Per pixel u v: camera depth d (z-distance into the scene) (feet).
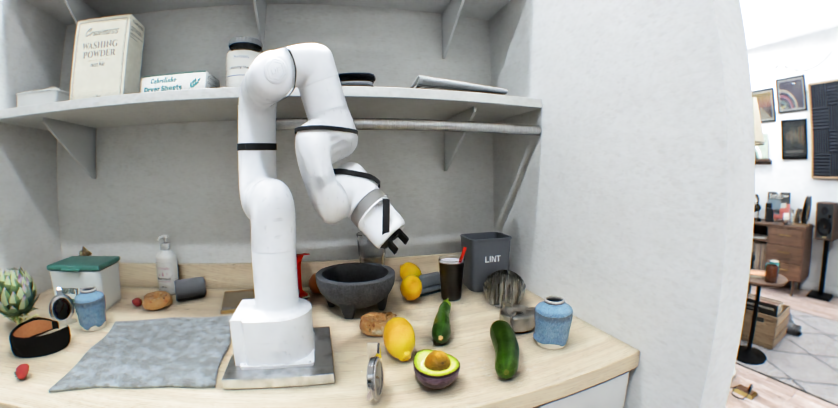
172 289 2.717
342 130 1.937
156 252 2.897
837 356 4.187
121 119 2.440
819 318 5.892
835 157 6.879
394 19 3.453
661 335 1.612
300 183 3.271
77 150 2.358
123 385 1.285
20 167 1.996
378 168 3.464
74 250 2.620
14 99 1.868
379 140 3.457
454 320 2.475
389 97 2.486
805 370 4.282
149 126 2.843
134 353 1.612
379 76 3.435
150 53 2.806
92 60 2.144
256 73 1.644
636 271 1.839
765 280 5.154
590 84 2.215
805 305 6.900
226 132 3.064
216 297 2.783
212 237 3.055
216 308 2.531
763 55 9.481
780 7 6.637
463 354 1.959
